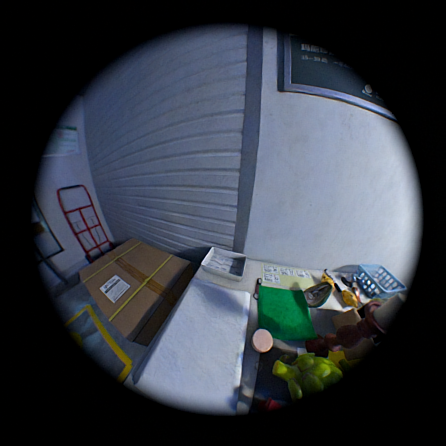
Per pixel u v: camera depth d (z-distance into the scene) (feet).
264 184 1.180
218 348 0.542
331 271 1.269
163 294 1.131
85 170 2.471
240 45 0.479
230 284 1.198
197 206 1.568
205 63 0.662
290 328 0.659
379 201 0.714
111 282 1.045
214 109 0.938
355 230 0.970
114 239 4.148
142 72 0.786
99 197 3.001
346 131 0.624
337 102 0.528
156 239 2.365
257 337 0.583
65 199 1.935
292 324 0.689
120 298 0.901
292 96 0.670
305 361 0.313
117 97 1.067
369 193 0.749
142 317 0.793
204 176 1.340
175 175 1.462
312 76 0.481
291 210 1.197
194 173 1.368
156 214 1.967
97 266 1.196
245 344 0.594
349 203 0.899
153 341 0.520
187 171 1.396
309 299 0.844
